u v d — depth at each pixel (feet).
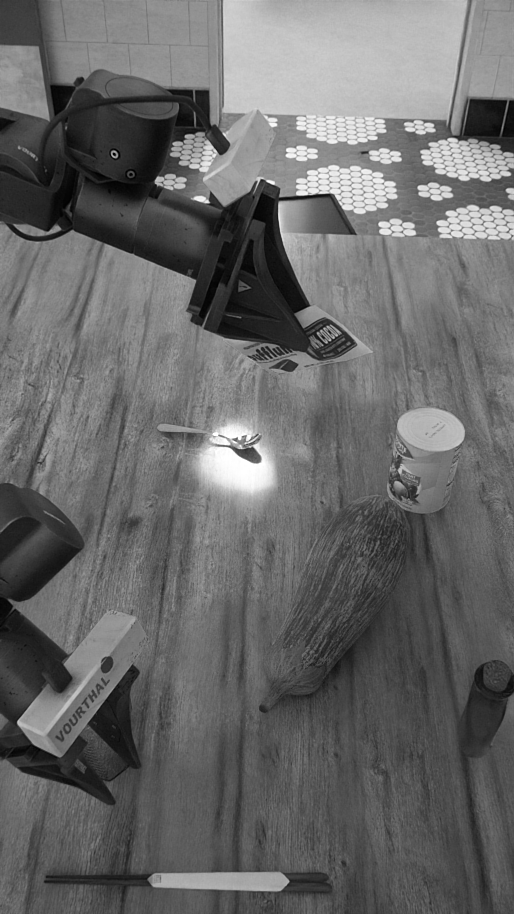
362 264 4.686
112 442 3.632
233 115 11.711
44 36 10.684
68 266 4.607
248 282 2.206
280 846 2.448
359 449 3.634
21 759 1.934
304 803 2.539
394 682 2.836
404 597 3.085
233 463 3.557
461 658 2.908
